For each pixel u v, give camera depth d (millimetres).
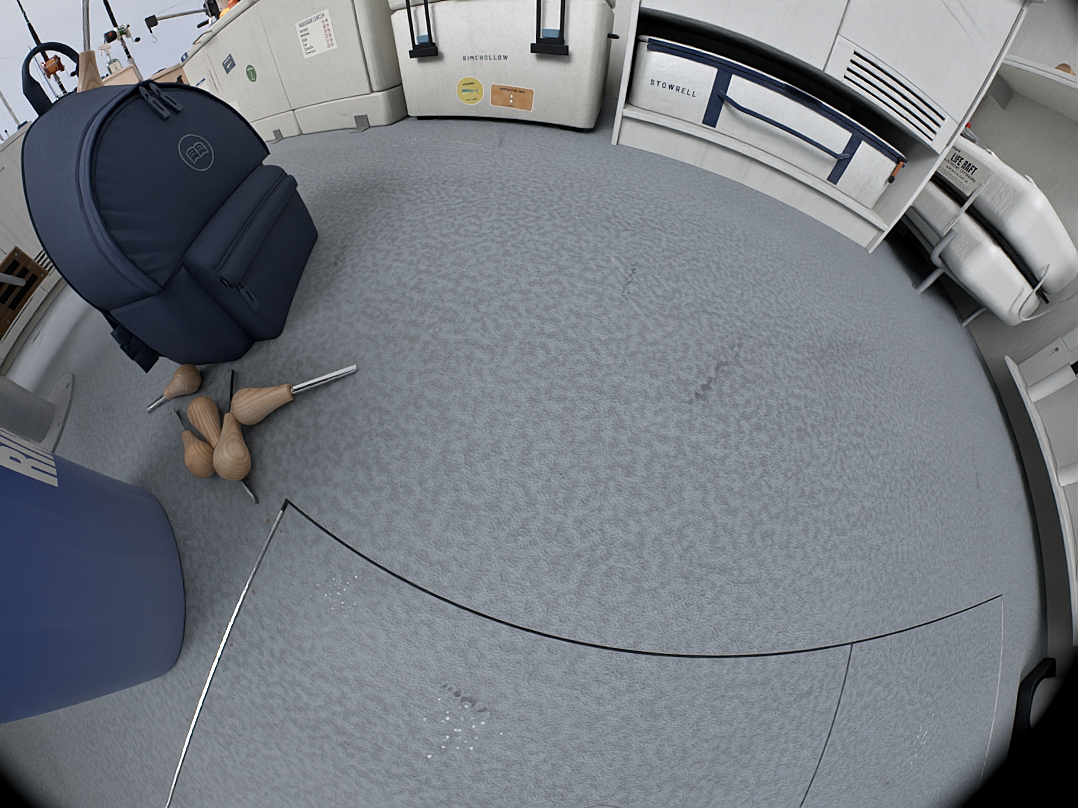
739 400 254
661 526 195
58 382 254
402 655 139
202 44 551
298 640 133
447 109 717
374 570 184
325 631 144
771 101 381
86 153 81
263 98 773
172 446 229
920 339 253
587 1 381
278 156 781
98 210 103
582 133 671
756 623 119
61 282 581
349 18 496
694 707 85
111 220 116
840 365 257
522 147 606
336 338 322
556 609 164
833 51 200
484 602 170
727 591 147
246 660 107
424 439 255
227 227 239
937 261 248
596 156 580
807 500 175
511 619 161
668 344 301
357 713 98
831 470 184
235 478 195
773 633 107
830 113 311
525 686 123
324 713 92
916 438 159
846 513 150
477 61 576
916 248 484
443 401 276
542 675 128
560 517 211
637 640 138
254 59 624
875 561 102
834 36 177
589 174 525
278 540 189
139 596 81
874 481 156
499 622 161
